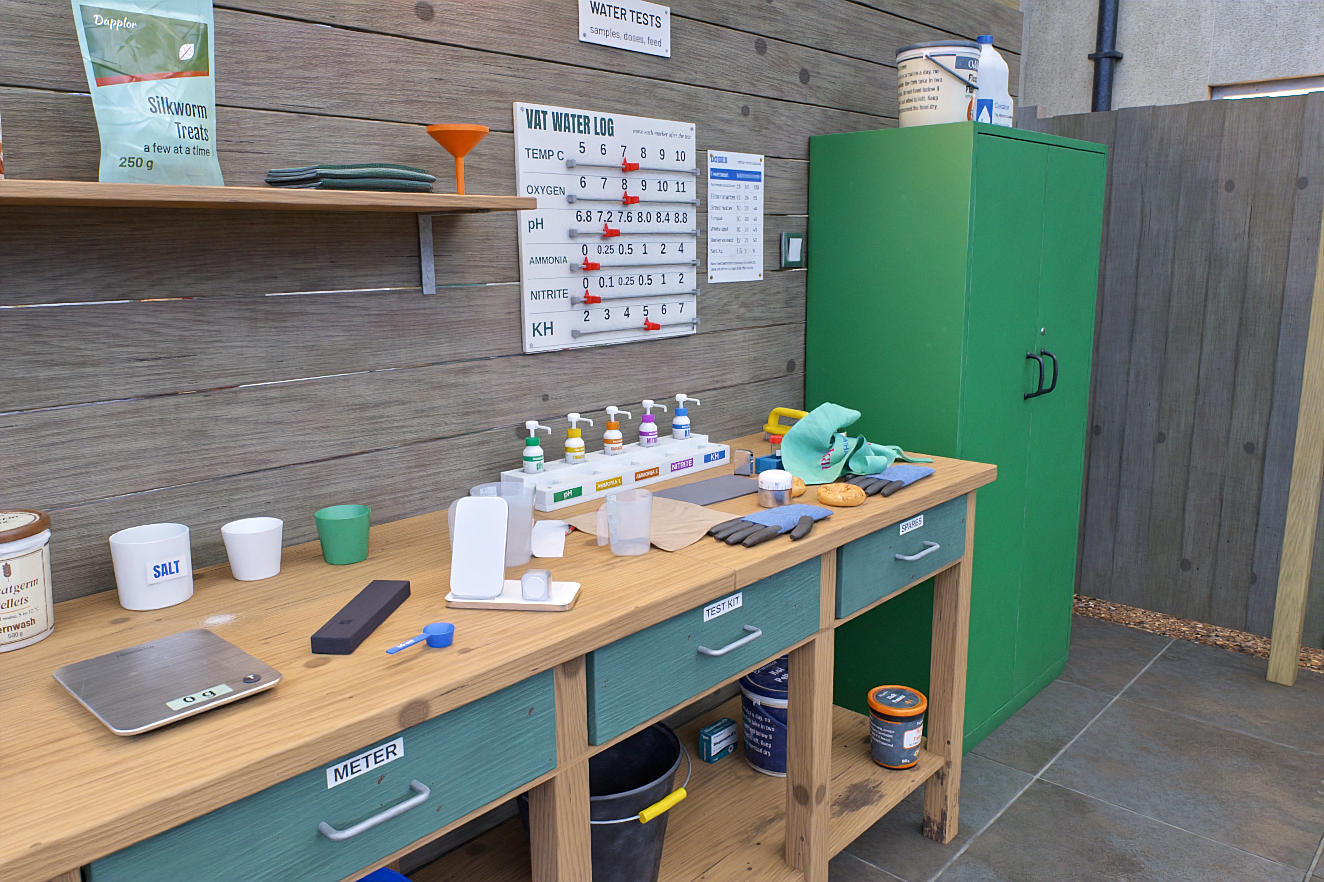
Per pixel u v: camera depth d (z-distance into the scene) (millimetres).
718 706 2516
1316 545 3148
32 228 1269
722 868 1820
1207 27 5450
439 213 1635
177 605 1322
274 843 974
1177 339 3331
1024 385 2581
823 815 1802
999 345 2435
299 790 987
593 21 1910
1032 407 2640
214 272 1446
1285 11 5197
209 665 1088
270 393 1533
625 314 2066
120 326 1360
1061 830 2288
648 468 1943
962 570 2111
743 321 2387
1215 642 3350
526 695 1200
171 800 868
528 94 1826
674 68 2099
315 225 1552
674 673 1408
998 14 3160
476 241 1782
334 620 1202
